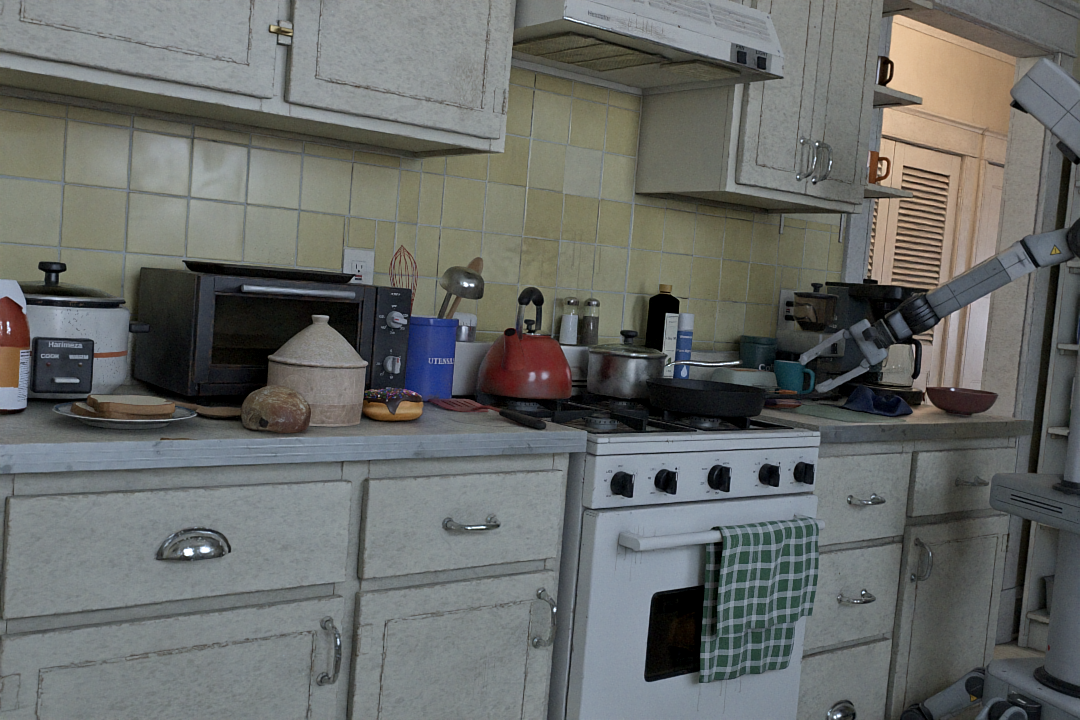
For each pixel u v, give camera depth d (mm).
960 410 2758
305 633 1615
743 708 2172
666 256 2808
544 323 2589
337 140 2210
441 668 1774
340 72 1860
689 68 2358
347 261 2256
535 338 2253
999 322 3981
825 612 2384
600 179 2651
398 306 1979
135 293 2004
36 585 1380
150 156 1996
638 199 2730
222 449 1488
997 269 2361
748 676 2172
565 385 2260
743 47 2273
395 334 1981
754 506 2131
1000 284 2366
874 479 2444
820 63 2610
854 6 2665
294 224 2180
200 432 1529
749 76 2425
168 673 1496
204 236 2071
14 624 1388
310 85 1829
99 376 1696
